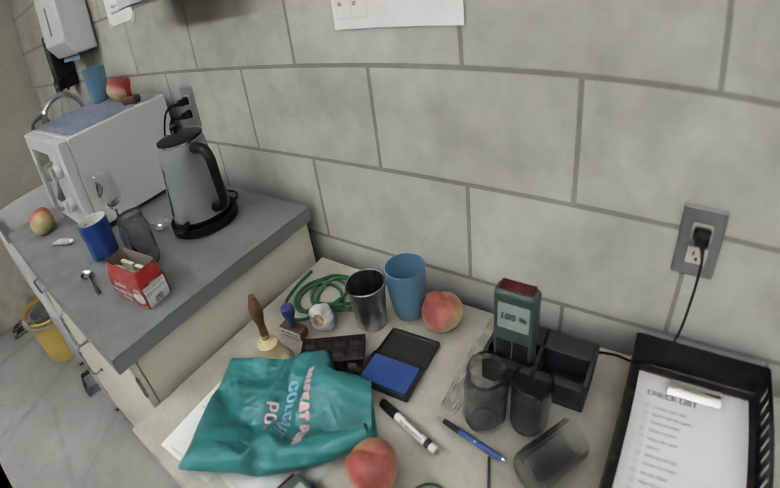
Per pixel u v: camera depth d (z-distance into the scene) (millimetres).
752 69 466
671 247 645
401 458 658
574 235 738
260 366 815
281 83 961
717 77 498
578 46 590
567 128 658
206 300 860
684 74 523
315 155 1010
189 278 879
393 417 713
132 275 774
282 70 940
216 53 1039
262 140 1096
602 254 723
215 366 860
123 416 1689
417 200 902
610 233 697
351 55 819
